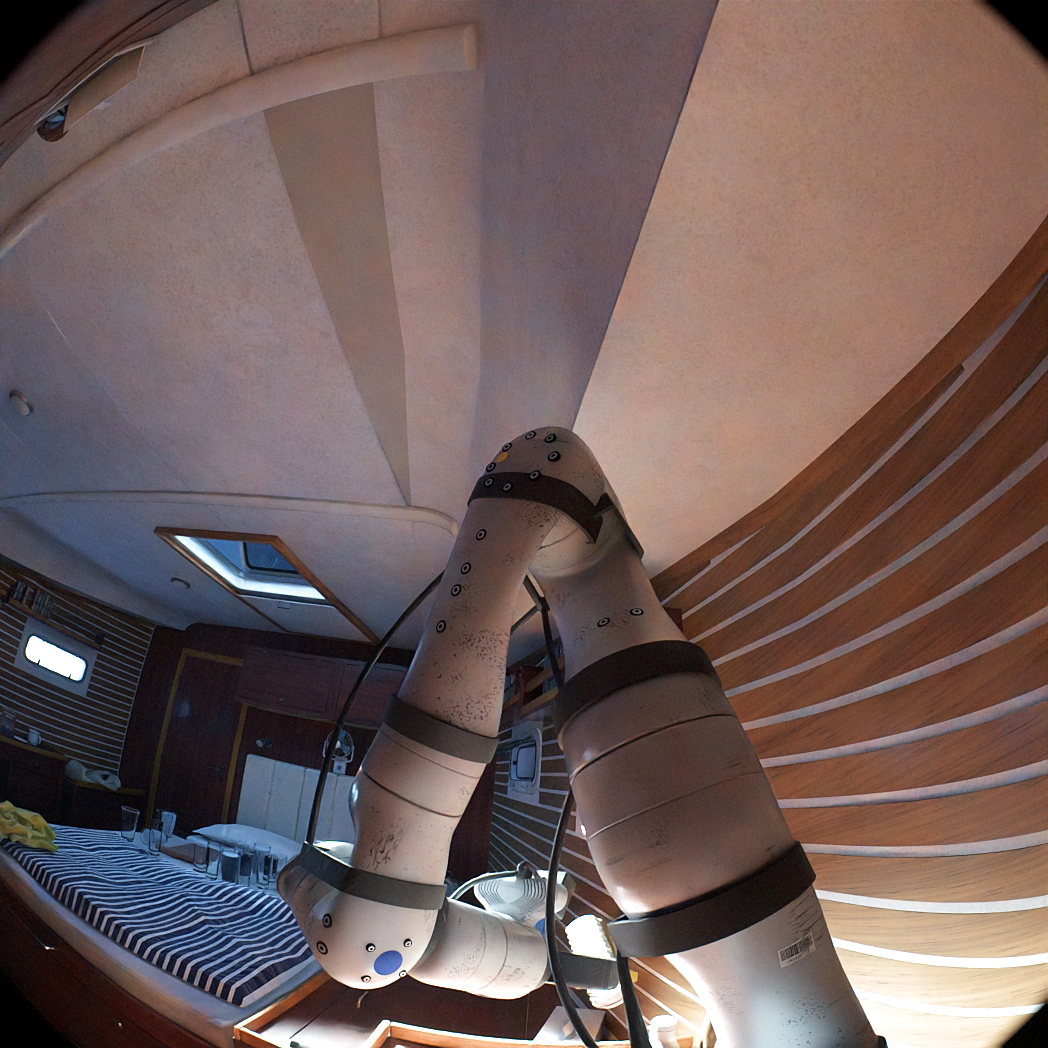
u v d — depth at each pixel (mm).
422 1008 714
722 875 139
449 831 232
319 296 714
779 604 592
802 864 141
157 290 679
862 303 316
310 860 209
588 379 460
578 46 243
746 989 122
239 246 617
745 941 128
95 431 1081
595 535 309
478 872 2140
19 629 1764
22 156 295
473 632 259
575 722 210
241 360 855
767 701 570
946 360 321
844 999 102
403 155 498
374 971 167
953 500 323
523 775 1901
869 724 387
